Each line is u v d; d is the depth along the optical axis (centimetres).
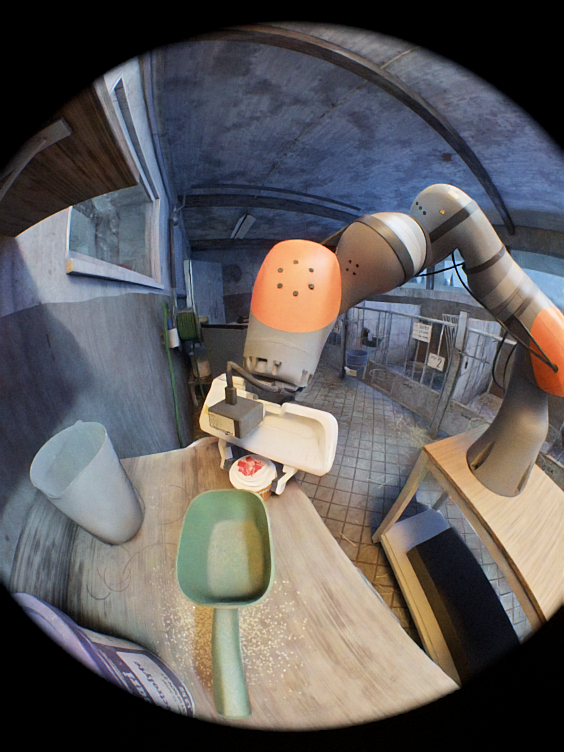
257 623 9.8
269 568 13.4
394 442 148.9
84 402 28.6
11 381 9.5
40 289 14.6
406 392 174.1
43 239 11.7
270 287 22.4
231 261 466.8
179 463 30.4
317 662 5.5
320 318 23.2
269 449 23.5
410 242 23.0
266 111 53.2
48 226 11.7
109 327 43.6
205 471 29.4
